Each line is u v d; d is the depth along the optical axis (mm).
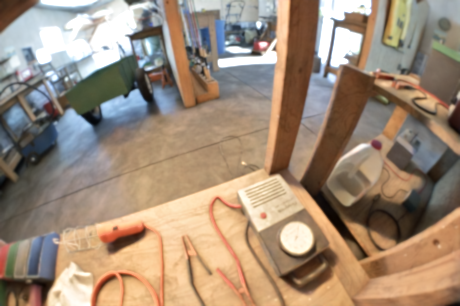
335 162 437
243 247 390
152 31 1803
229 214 463
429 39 1078
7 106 725
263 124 1094
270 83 1694
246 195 439
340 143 378
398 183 521
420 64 1513
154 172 837
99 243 349
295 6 201
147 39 3166
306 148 899
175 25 854
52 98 1635
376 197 478
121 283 296
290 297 284
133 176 824
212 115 1223
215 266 356
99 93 961
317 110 1224
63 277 270
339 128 366
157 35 2983
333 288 278
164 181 789
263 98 1400
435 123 146
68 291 240
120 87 1019
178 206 489
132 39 1754
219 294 305
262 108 1262
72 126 1481
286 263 299
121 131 1193
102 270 323
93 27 3536
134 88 1384
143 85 1285
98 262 338
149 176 818
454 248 90
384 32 981
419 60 1495
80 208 664
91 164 923
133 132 1156
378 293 181
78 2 2035
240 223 440
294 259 303
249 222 411
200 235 419
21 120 1284
